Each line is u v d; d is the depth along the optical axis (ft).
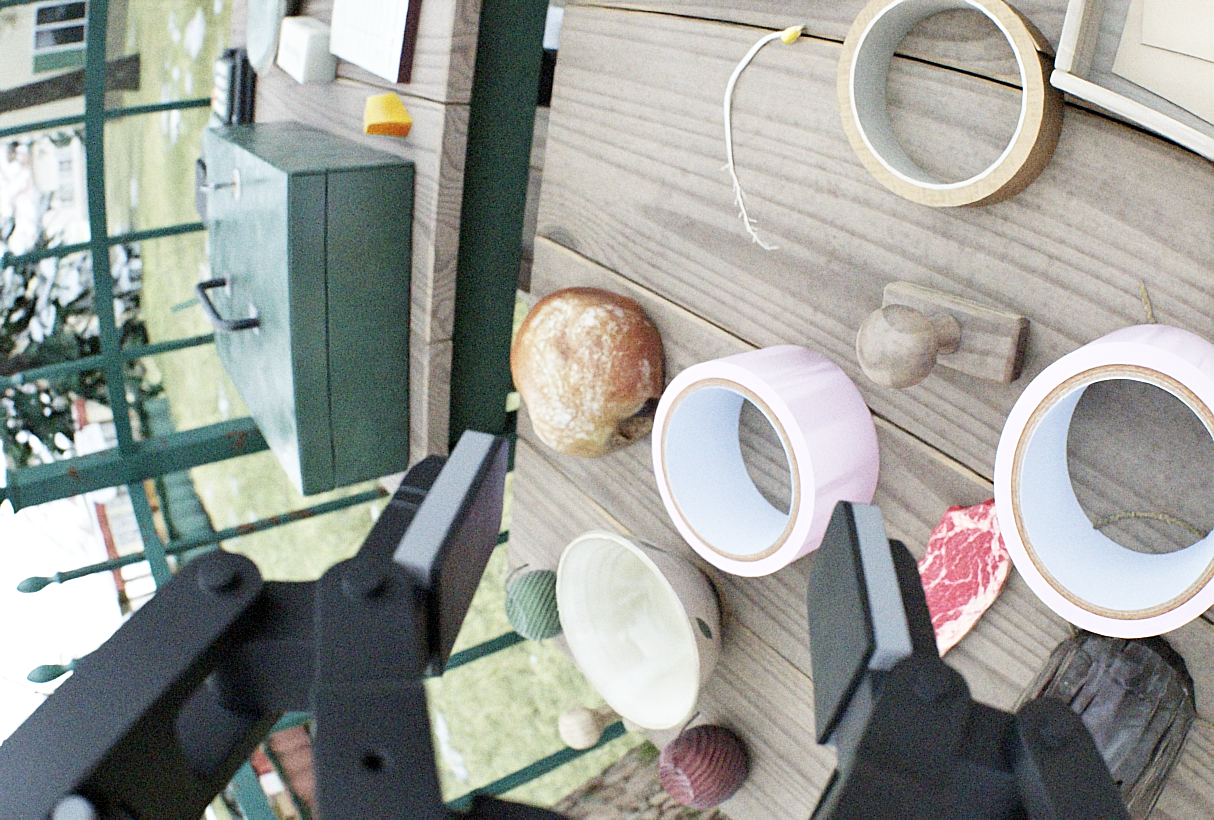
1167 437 0.744
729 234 1.251
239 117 2.660
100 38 2.687
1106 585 0.733
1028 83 0.724
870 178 1.018
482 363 2.008
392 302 1.752
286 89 2.329
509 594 1.812
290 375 1.677
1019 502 0.770
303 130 2.060
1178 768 0.744
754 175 1.182
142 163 32.808
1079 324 0.818
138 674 0.237
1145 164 0.699
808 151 1.090
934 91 0.902
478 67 1.614
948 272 0.955
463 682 10.066
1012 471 0.771
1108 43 0.681
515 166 1.799
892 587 0.348
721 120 1.207
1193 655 0.731
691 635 1.228
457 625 0.378
